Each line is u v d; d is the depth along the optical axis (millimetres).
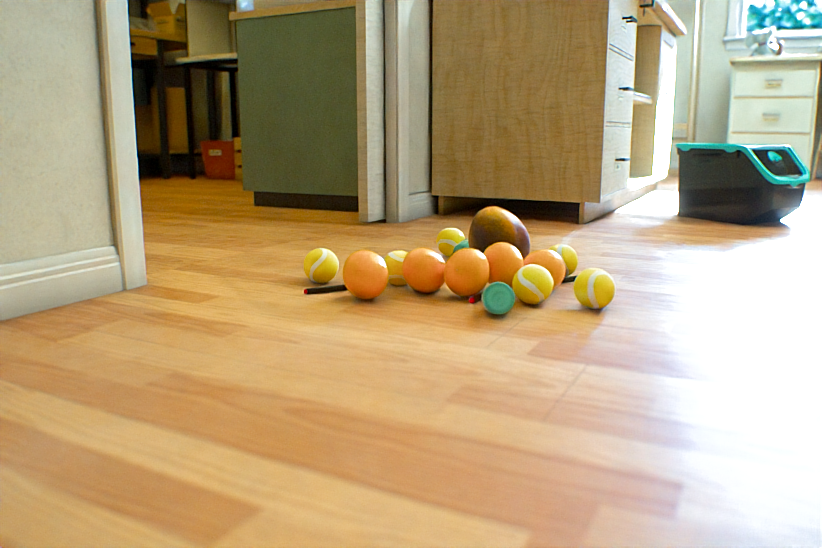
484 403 722
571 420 678
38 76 1067
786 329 985
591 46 2010
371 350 899
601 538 478
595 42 2002
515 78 2136
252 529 490
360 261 1133
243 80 2577
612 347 908
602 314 1074
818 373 802
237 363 848
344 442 631
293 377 800
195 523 497
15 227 1058
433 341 938
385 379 793
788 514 502
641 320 1038
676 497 530
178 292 1227
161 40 4111
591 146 2062
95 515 505
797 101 3964
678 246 1715
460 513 512
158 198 3016
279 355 879
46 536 476
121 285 1238
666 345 915
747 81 4073
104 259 1201
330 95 2405
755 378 788
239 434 647
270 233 1946
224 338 951
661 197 3023
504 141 2190
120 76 1189
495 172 2223
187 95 4121
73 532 482
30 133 1065
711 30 4641
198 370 822
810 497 525
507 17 2113
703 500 525
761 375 798
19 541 469
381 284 1142
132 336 960
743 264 1479
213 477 565
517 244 1361
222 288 1258
